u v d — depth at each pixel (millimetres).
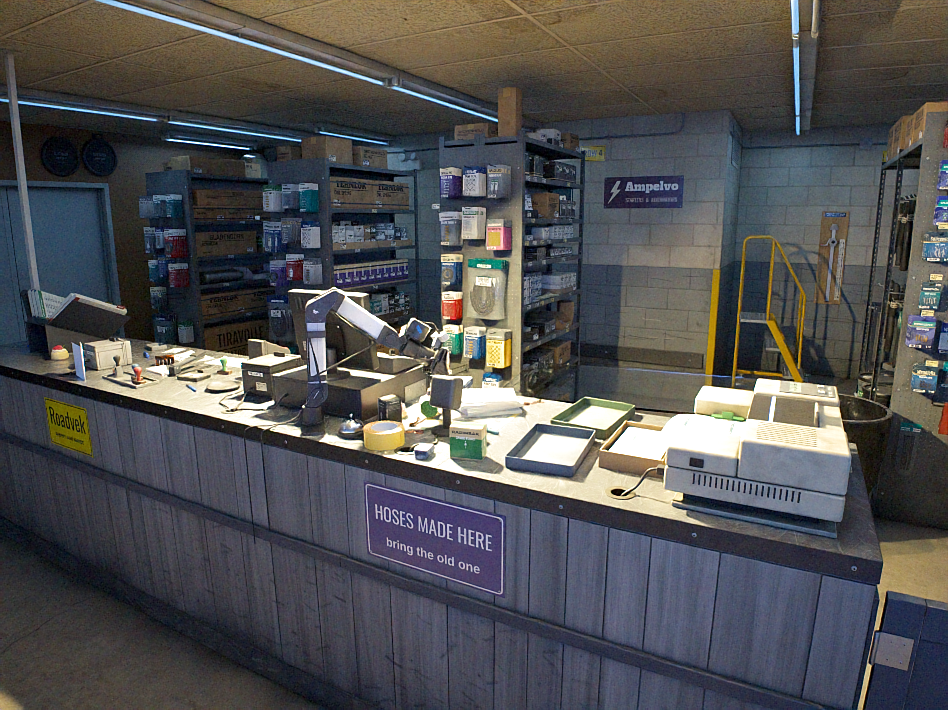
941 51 3196
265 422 1964
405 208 5378
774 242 5291
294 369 2219
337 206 4605
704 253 5507
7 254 5432
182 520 2230
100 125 5669
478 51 3444
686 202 5503
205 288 5429
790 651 1235
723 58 3542
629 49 3394
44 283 5755
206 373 2540
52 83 3930
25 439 2773
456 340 4050
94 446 2454
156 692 2065
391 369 2135
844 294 6205
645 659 1386
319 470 1816
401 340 1913
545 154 4710
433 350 2009
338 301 1835
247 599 2123
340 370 2145
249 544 2054
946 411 2970
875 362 3943
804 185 6202
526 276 4305
